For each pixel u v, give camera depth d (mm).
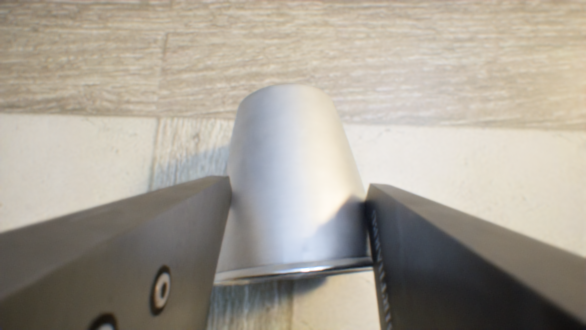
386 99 167
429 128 162
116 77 181
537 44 165
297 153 111
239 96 173
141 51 183
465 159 158
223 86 175
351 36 174
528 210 152
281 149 112
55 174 175
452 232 52
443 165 159
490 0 170
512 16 168
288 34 177
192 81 177
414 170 160
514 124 159
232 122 171
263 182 108
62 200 172
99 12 189
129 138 175
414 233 65
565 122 157
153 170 171
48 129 180
